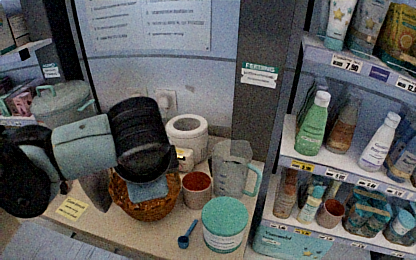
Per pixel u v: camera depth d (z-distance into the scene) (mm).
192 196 605
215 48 633
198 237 601
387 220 666
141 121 169
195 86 754
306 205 729
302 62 588
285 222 795
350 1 290
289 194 704
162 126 184
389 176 544
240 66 569
